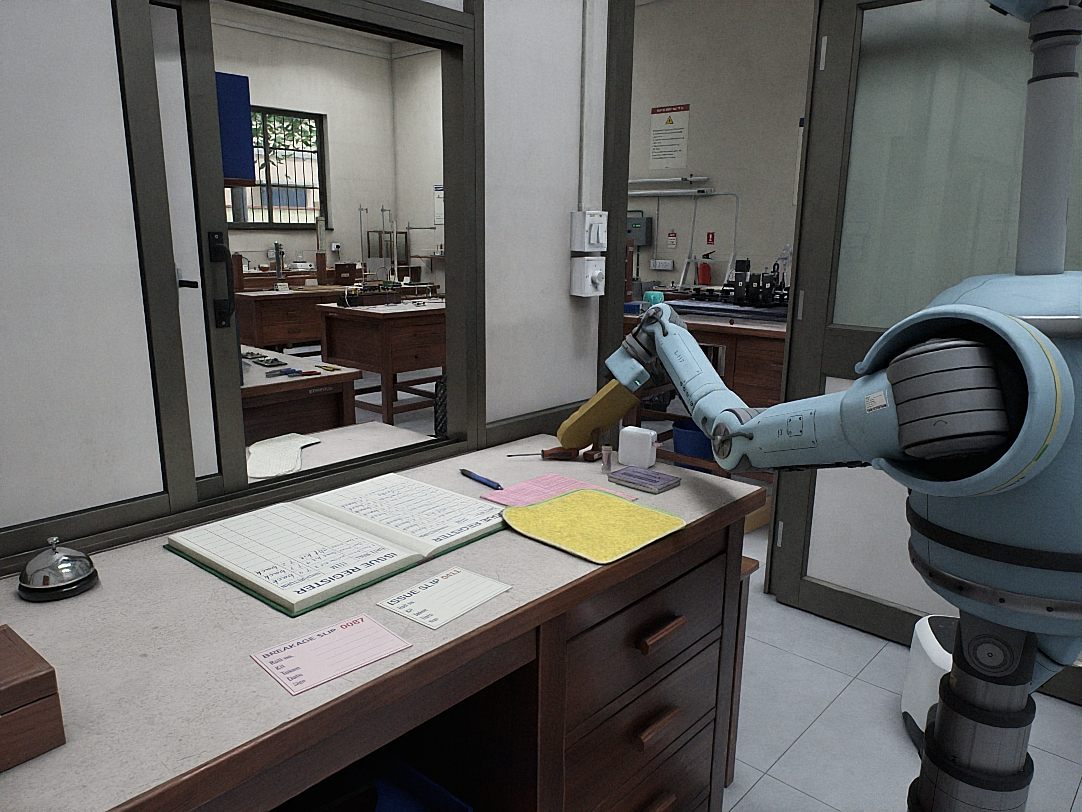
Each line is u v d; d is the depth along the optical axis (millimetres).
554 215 1702
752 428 1146
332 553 1048
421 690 877
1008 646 1035
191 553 1061
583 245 1728
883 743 2107
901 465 914
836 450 987
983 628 1050
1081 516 884
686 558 1282
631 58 1766
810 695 2321
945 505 989
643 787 1296
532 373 1735
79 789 630
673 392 5597
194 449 1208
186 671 798
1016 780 1079
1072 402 806
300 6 1203
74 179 1002
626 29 1737
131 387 1096
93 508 1085
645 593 1203
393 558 1035
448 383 1596
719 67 6885
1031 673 1072
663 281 7645
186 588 980
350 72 9416
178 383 1139
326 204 9585
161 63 1081
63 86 976
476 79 1446
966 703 1096
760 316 3918
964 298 961
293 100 8942
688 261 6915
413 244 10122
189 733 701
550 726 1064
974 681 1086
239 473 1265
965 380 809
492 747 1122
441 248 9679
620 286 1879
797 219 2644
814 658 2523
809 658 2523
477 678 944
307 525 1145
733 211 7023
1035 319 874
